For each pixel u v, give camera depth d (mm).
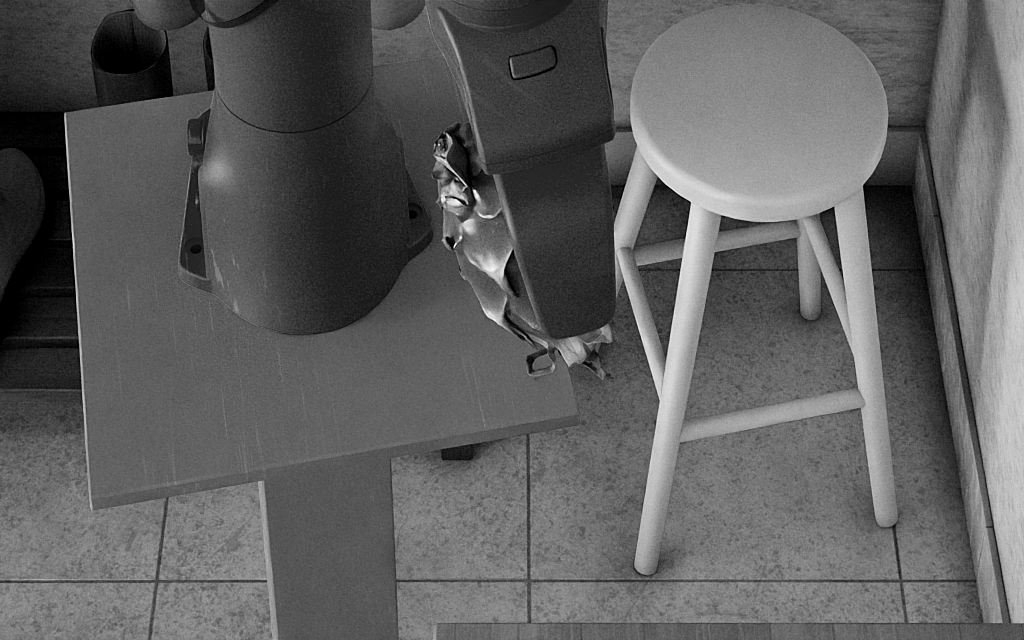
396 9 2215
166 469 1511
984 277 2676
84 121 1728
